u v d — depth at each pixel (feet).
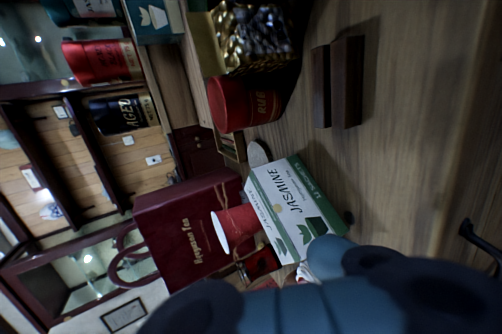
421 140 0.406
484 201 0.708
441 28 0.331
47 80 3.549
